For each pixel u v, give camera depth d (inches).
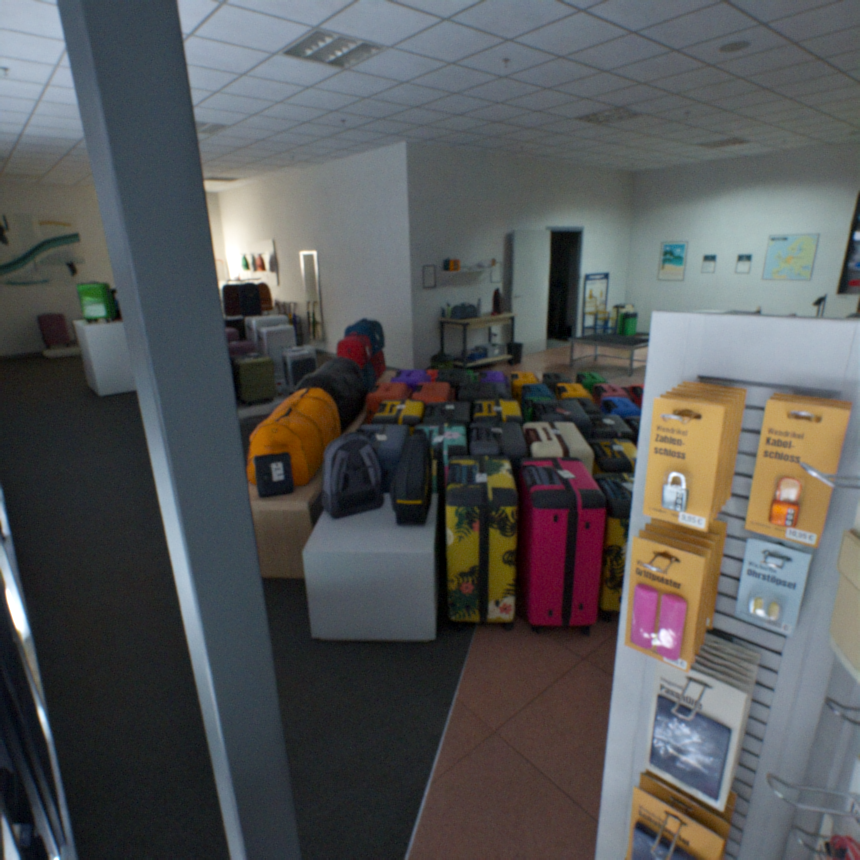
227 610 21.69
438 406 152.18
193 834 69.65
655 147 317.86
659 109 229.20
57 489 175.34
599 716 85.47
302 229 381.21
